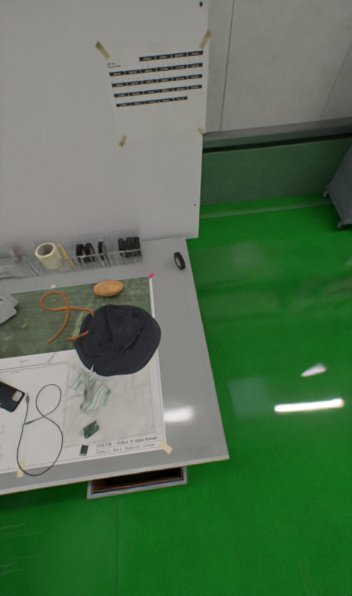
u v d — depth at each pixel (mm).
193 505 1424
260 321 2046
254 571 1277
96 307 1095
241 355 1897
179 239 1305
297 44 1866
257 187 2744
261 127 2308
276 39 1826
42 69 709
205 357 959
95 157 929
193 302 1094
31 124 815
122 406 871
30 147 872
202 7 650
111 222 1198
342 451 1540
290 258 2397
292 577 1262
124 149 919
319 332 1974
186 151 955
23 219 1118
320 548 1315
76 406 876
